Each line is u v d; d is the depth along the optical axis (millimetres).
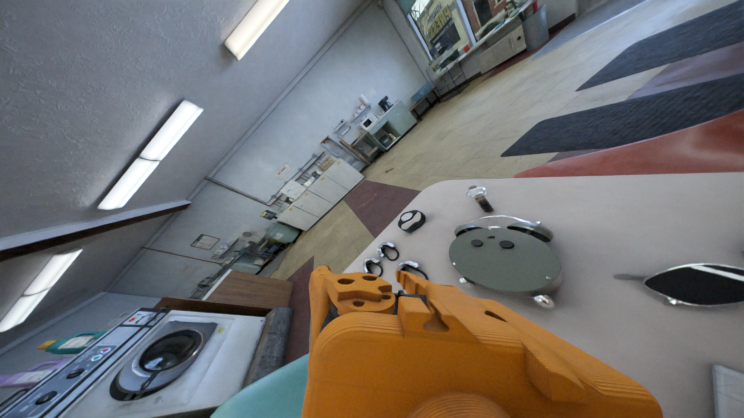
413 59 3626
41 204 1553
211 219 3981
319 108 3541
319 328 52
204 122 2307
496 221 255
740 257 115
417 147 2724
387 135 4273
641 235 151
